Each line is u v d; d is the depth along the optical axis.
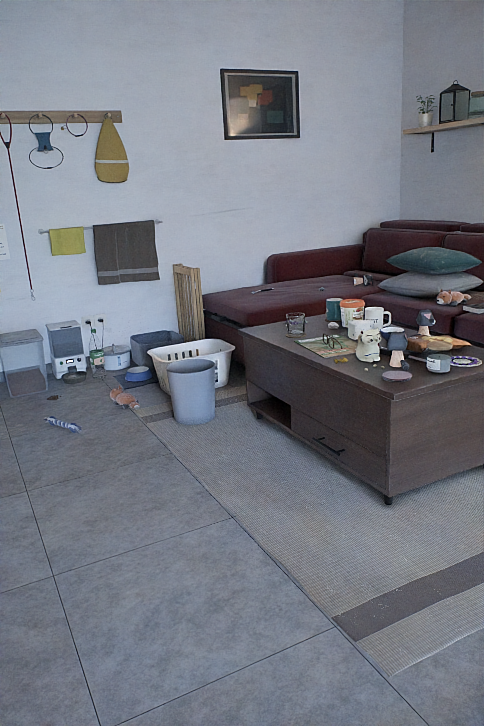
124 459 2.504
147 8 3.539
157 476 2.337
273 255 4.183
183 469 2.382
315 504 2.053
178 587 1.677
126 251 3.764
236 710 1.272
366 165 4.521
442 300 2.975
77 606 1.625
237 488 2.195
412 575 1.658
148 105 3.676
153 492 2.215
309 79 4.132
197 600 1.620
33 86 3.362
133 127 3.667
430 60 4.205
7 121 3.329
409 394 1.837
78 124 3.518
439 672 1.337
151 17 3.561
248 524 1.957
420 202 4.546
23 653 1.469
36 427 2.914
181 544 1.880
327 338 2.358
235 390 3.249
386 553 1.762
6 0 3.204
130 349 3.815
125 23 3.503
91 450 2.612
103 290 3.825
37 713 1.295
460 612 1.508
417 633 1.447
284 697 1.297
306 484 2.193
